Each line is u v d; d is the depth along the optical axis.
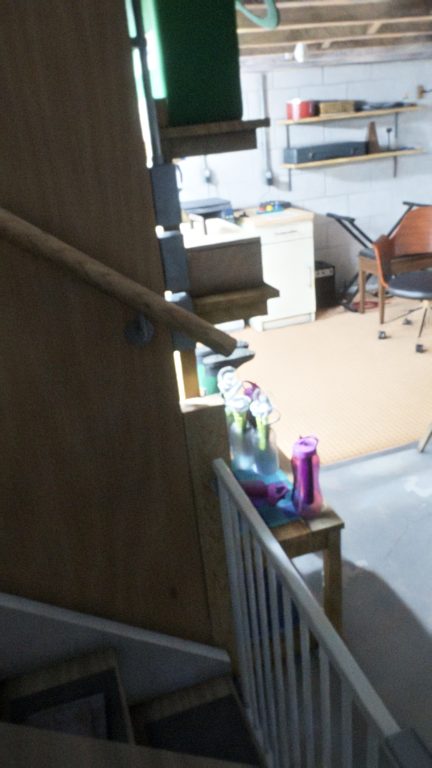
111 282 0.988
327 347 3.930
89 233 1.021
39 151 0.952
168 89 1.079
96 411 1.145
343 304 4.669
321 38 2.626
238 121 1.087
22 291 1.022
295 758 1.101
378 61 4.491
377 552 2.084
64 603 1.283
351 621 1.814
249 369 3.711
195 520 1.310
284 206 4.398
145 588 1.336
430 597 1.872
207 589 1.394
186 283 1.110
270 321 4.366
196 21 1.054
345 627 1.795
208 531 1.333
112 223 1.027
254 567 1.508
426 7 2.262
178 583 1.359
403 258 4.088
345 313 4.551
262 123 1.102
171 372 1.163
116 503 1.232
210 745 1.285
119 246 1.045
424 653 1.684
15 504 1.163
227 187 4.488
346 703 0.774
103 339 1.097
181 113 1.101
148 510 1.263
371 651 1.707
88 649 1.298
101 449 1.177
